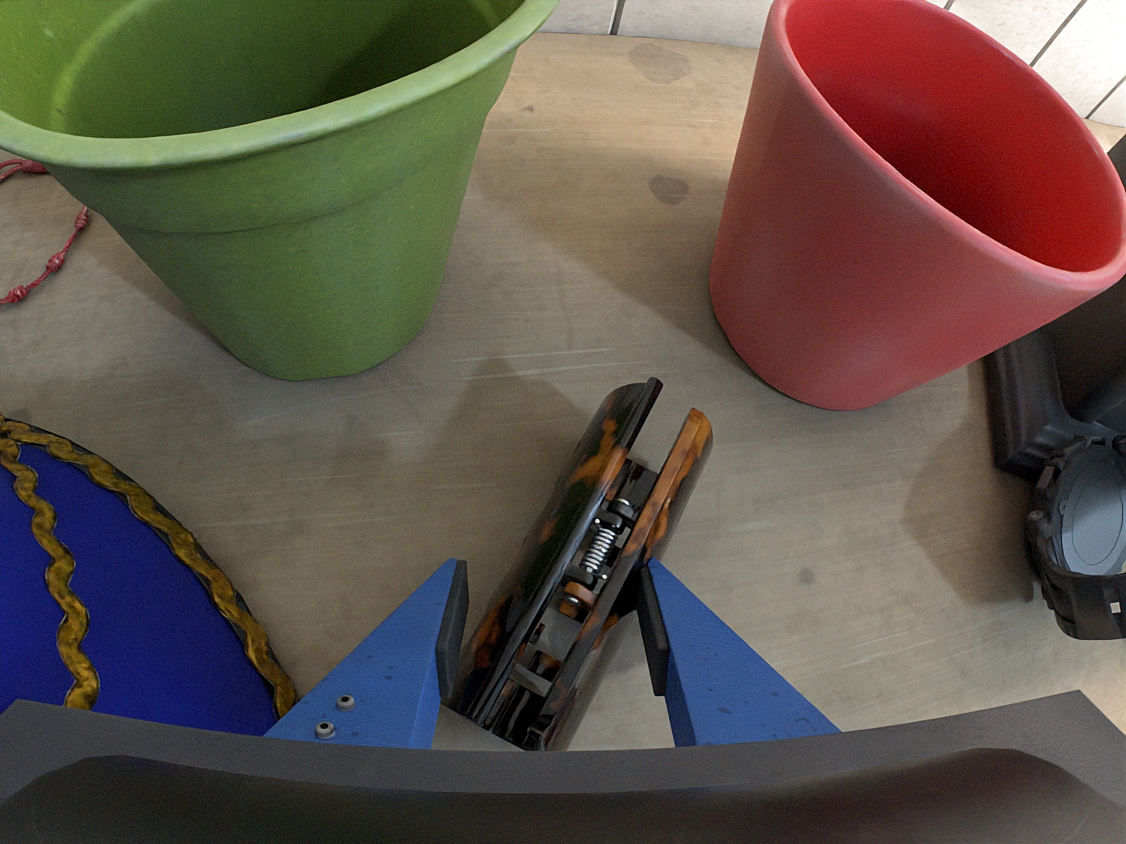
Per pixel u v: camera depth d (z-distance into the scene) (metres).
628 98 0.253
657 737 0.161
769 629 0.177
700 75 0.268
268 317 0.140
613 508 0.136
